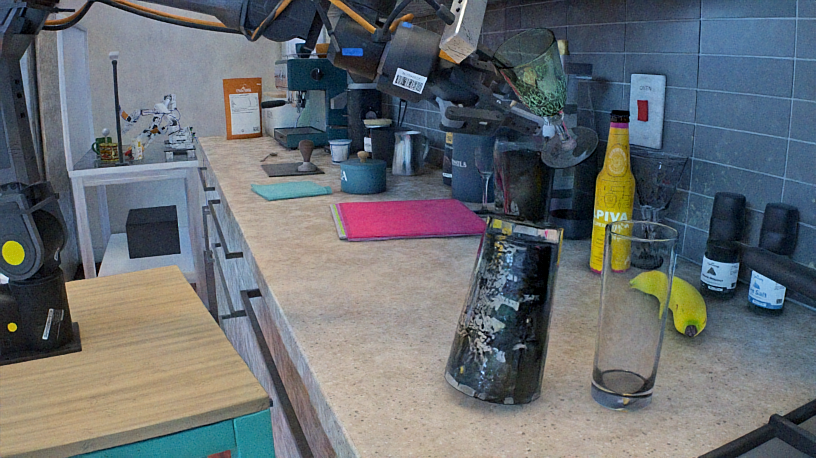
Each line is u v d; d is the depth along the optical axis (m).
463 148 1.231
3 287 0.578
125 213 3.672
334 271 0.834
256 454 0.548
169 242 3.047
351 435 0.456
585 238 0.987
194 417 0.506
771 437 0.374
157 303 0.750
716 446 0.421
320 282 0.791
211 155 1.962
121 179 2.591
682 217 0.877
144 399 0.523
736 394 0.493
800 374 0.517
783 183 0.700
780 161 0.699
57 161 3.160
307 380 0.581
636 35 0.922
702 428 0.447
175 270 0.878
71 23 0.592
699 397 0.494
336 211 1.152
